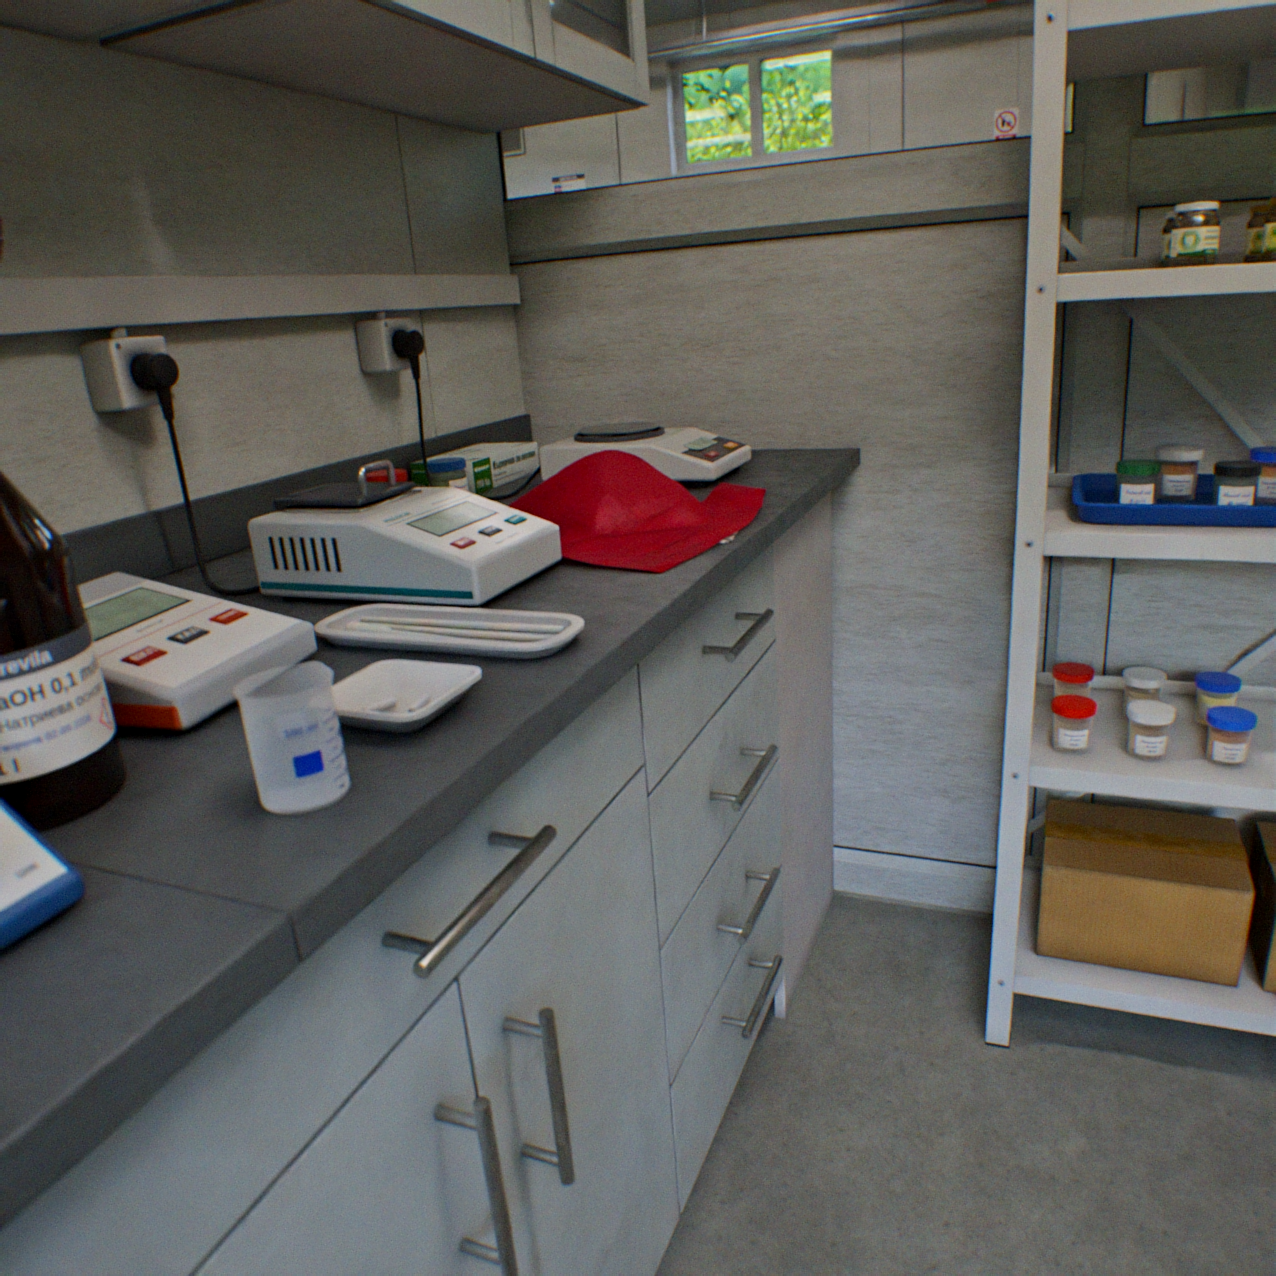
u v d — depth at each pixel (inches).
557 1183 33.54
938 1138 54.67
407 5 39.15
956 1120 55.78
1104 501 55.49
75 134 39.40
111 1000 15.55
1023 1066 59.28
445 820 22.24
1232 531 47.82
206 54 42.65
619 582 37.70
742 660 50.28
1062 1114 55.49
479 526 37.84
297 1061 20.97
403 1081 24.70
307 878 18.76
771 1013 65.68
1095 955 59.13
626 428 59.11
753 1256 48.57
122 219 41.81
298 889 18.41
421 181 61.28
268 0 36.52
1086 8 42.30
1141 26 42.63
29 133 37.57
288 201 50.87
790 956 65.24
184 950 16.75
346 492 39.03
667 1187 44.52
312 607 37.50
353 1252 23.11
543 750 30.72
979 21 252.71
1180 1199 49.44
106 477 42.06
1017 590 51.67
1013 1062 59.67
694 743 44.10
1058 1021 62.70
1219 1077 56.96
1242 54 48.87
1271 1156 51.34
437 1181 26.42
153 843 20.49
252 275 47.49
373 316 57.93
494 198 69.23
